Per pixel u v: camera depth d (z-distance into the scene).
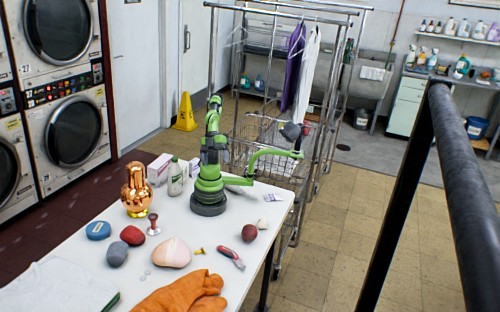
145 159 3.830
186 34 4.444
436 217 3.364
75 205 3.045
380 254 0.691
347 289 2.502
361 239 2.989
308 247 2.845
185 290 1.238
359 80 4.712
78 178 3.305
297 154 1.618
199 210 1.682
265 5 5.395
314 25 5.252
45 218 2.867
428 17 4.698
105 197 3.181
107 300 1.179
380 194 3.633
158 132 4.439
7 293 1.175
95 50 3.110
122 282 1.313
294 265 2.659
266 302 2.344
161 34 4.063
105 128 3.414
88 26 2.942
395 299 2.462
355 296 2.454
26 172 2.712
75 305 1.158
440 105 0.466
